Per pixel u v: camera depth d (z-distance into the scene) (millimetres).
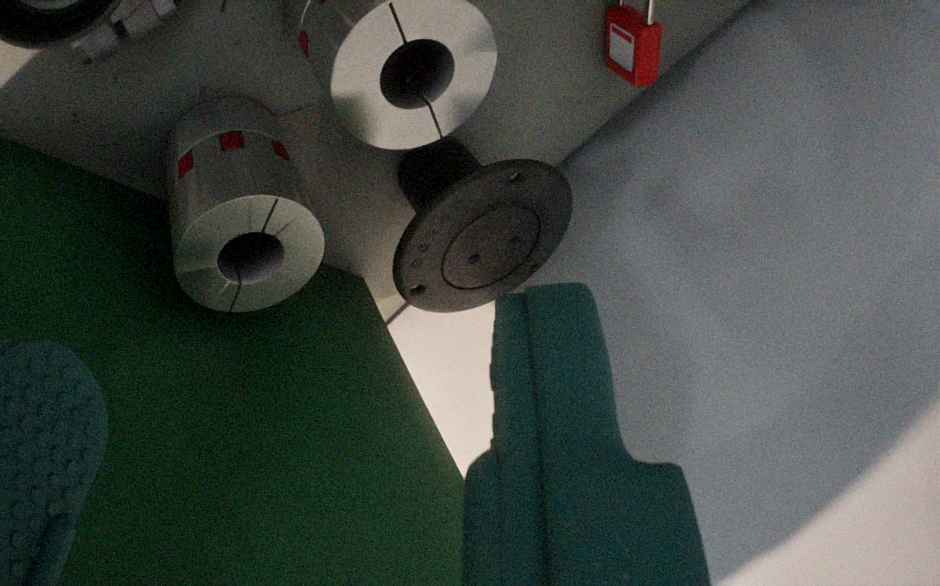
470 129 313
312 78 236
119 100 190
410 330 444
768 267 297
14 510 53
